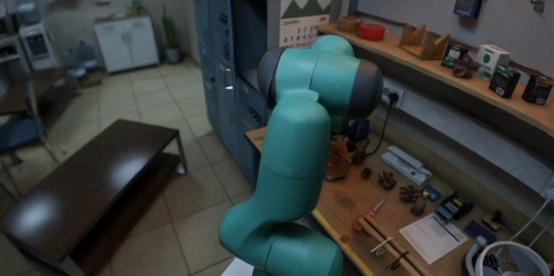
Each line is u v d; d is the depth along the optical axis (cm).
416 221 93.9
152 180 205.3
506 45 76.1
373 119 137.7
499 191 92.8
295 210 42.4
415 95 103.8
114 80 396.9
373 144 131.7
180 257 170.8
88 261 148.0
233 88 137.5
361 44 102.7
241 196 214.6
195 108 328.8
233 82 135.6
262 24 167.4
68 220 139.0
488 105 89.7
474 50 88.8
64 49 384.7
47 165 238.6
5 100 255.5
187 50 483.6
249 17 160.9
